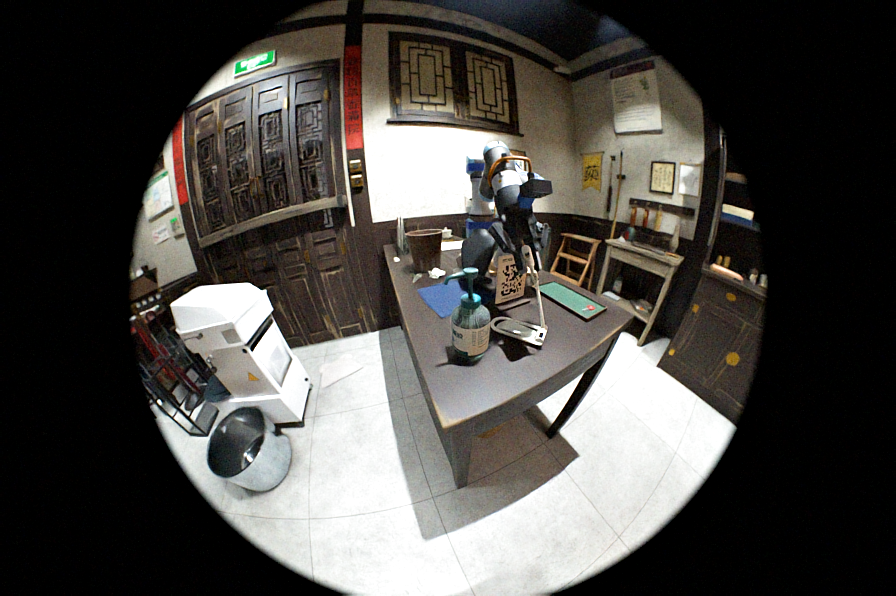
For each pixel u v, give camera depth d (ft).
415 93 3.345
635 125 3.044
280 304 4.149
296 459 2.037
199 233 2.432
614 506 1.149
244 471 1.117
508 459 2.271
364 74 2.650
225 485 1.070
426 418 3.074
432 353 1.195
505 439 2.593
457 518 1.536
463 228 5.073
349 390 3.598
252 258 3.398
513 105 4.139
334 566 0.730
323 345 4.950
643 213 4.017
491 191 1.453
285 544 0.758
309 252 3.998
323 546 0.938
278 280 3.894
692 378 2.121
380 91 3.003
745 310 1.077
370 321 5.345
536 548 1.008
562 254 6.686
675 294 3.498
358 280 4.756
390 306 5.447
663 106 2.004
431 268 2.576
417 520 1.509
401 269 2.755
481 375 1.009
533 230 1.108
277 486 1.504
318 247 4.073
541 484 1.810
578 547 0.850
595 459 1.902
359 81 2.697
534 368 1.010
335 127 3.037
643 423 2.095
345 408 3.178
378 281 5.012
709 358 1.781
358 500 1.677
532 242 1.121
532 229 1.108
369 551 1.035
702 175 1.941
